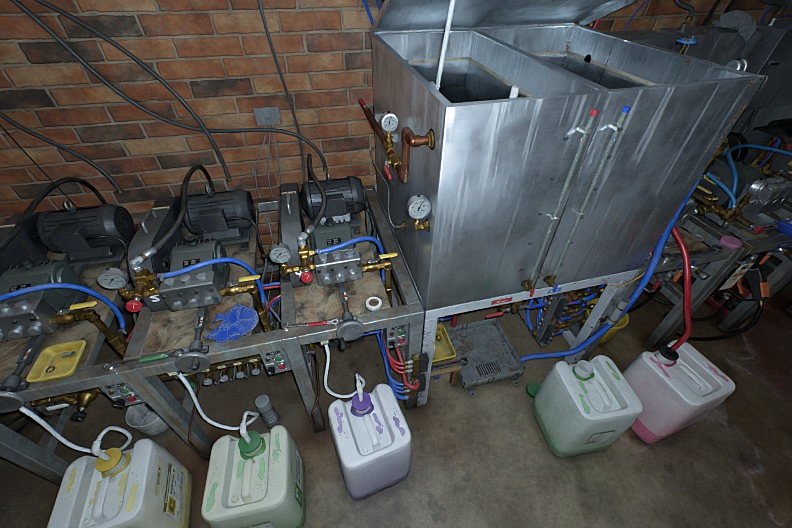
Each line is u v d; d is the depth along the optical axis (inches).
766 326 83.00
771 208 62.04
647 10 70.78
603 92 33.62
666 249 59.03
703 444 63.59
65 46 52.17
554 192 40.20
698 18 74.55
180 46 56.16
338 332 44.41
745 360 76.28
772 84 73.13
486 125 32.59
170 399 48.92
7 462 60.79
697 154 41.93
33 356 42.62
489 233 41.91
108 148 62.98
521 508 56.17
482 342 77.30
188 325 46.85
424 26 53.20
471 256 43.77
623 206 44.71
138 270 40.96
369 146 74.67
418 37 55.05
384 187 62.83
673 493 57.96
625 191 43.00
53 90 55.95
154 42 55.08
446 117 31.12
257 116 65.35
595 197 42.39
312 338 46.53
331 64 62.94
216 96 61.80
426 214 39.24
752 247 59.67
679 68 44.96
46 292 43.28
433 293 46.65
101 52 54.36
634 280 56.55
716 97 37.13
